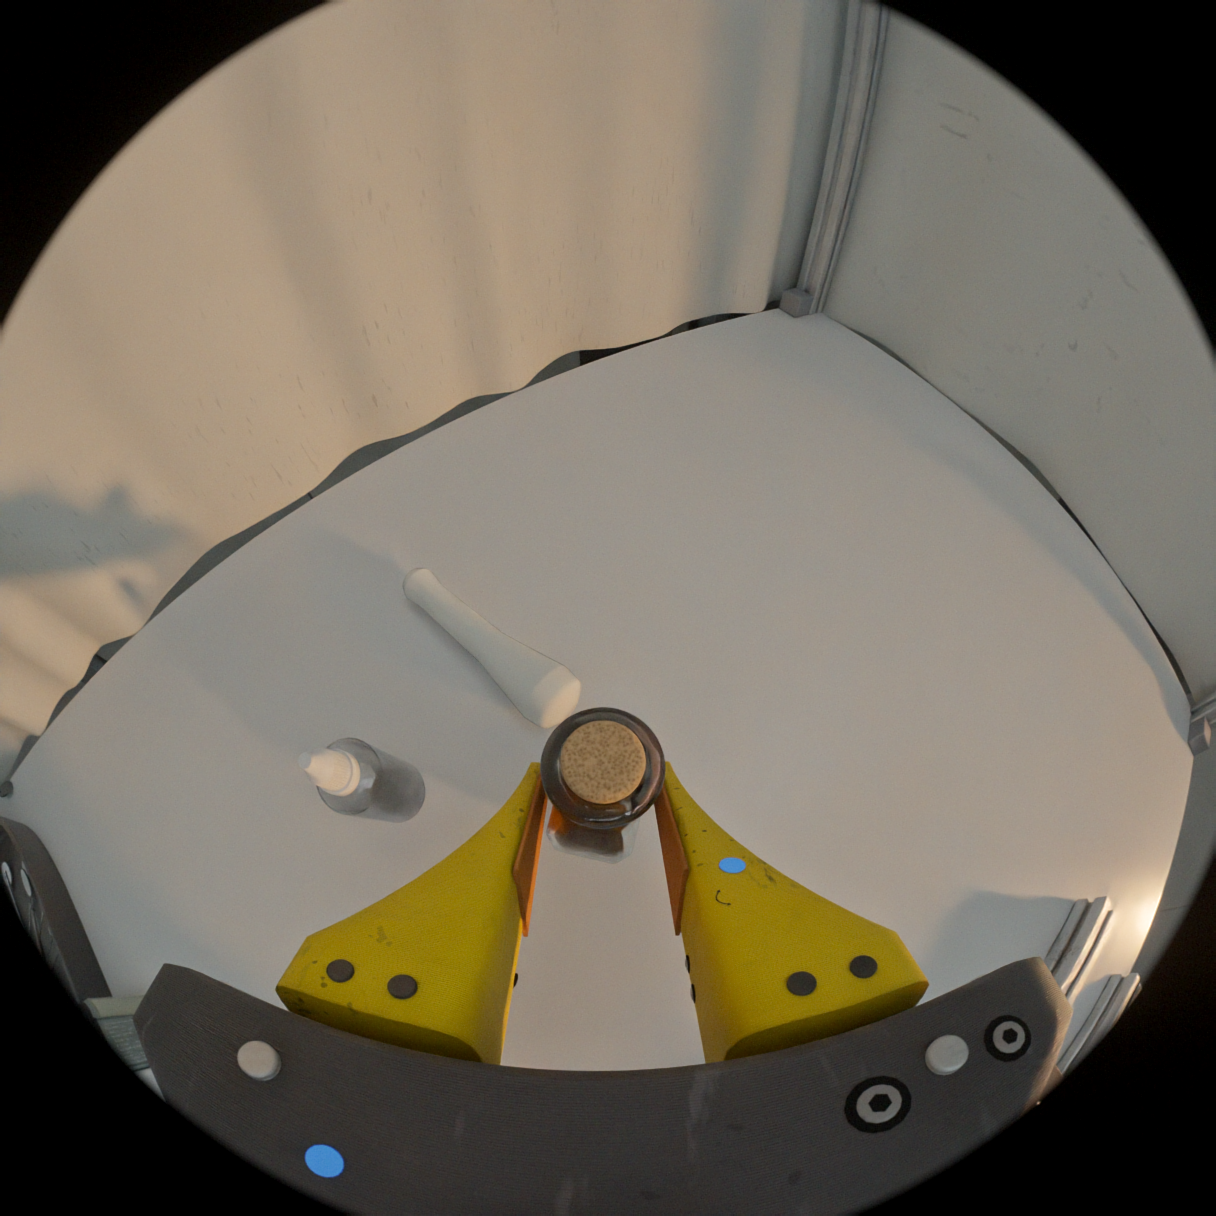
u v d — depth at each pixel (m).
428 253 0.225
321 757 0.133
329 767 0.134
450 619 0.223
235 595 0.253
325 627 0.242
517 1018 0.147
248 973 0.138
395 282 0.225
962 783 0.194
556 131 0.194
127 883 0.145
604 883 0.181
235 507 0.262
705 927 0.063
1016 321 0.259
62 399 0.112
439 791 0.200
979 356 0.318
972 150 0.167
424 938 0.055
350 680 0.227
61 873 0.127
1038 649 0.232
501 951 0.061
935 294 0.321
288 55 0.059
